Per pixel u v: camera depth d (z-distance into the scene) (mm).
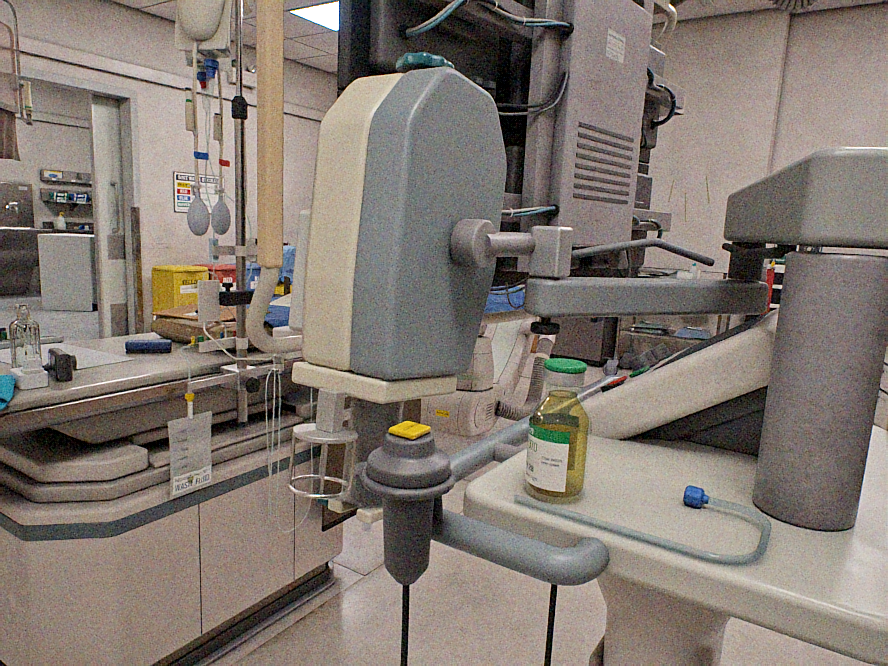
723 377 584
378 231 602
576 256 772
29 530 1335
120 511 1381
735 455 621
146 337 1902
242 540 1689
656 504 499
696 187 5170
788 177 507
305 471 1858
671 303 813
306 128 7237
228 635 1730
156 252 5895
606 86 1451
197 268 5819
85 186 9084
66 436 1542
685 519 474
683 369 604
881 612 365
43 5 4841
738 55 4888
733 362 577
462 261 658
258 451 1740
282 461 1770
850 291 434
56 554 1358
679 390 607
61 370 1364
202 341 1508
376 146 604
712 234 5145
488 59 1336
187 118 1348
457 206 667
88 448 1471
